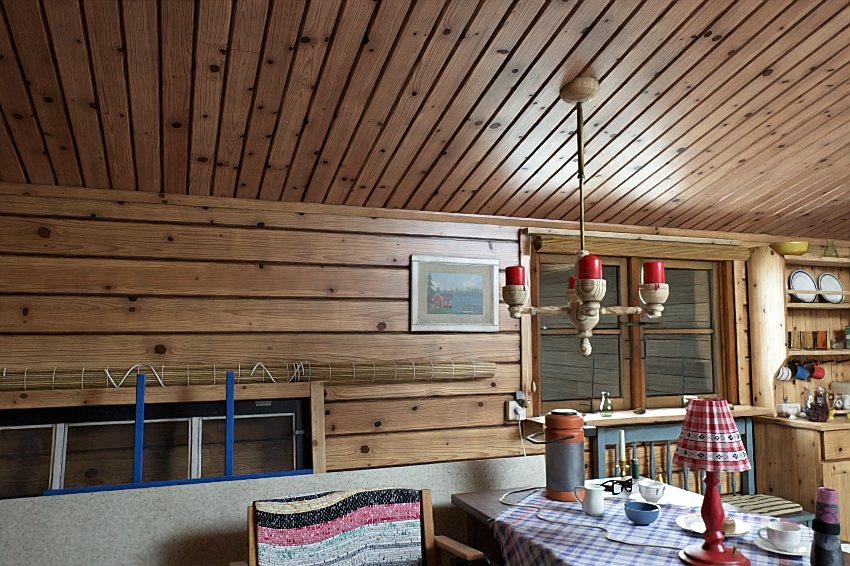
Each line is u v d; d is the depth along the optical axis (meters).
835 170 2.882
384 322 2.743
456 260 2.863
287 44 1.769
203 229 2.507
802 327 3.584
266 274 2.581
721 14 1.846
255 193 2.528
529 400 2.889
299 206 2.635
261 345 2.553
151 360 2.406
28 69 1.754
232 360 2.509
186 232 2.484
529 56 1.923
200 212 2.508
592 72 2.028
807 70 2.139
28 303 2.276
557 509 2.059
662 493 2.104
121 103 1.930
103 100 1.908
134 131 2.067
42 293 2.301
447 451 2.802
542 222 3.046
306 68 1.870
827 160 2.780
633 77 2.075
